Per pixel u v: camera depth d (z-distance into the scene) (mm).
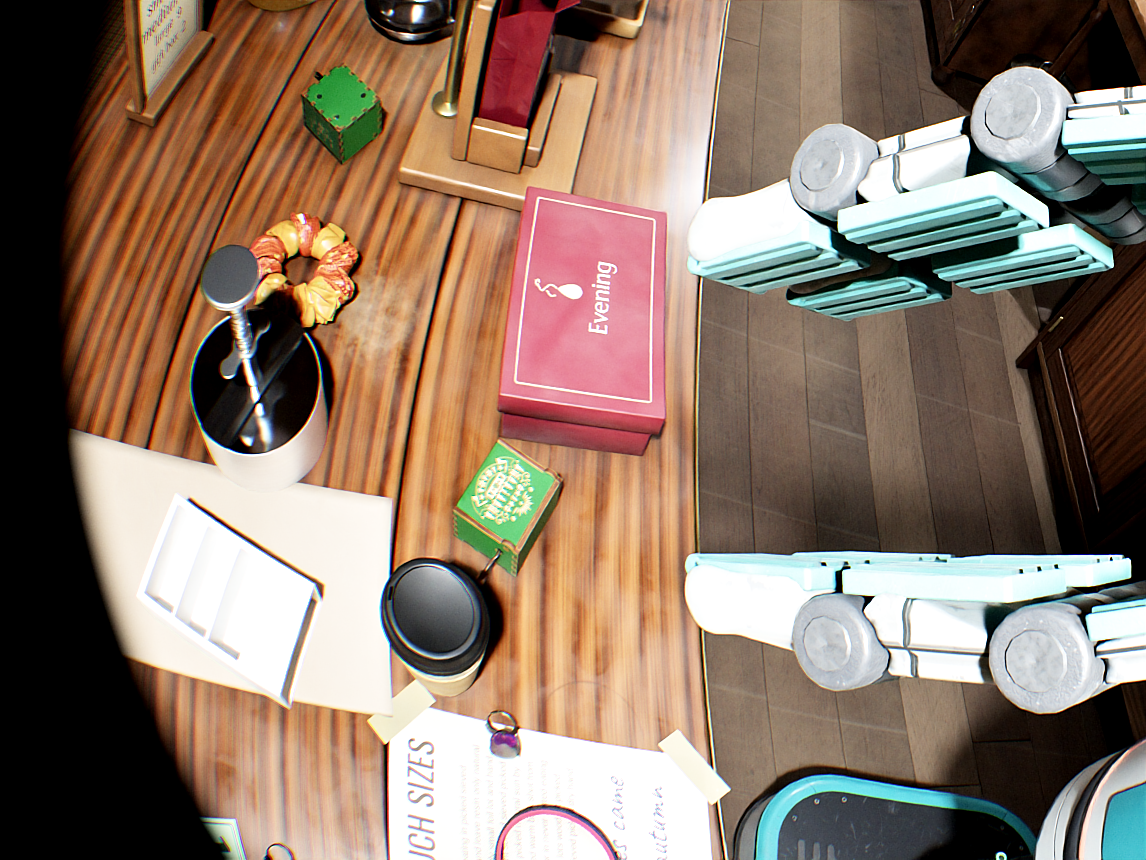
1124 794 647
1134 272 1946
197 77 497
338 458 458
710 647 1410
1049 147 133
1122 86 2901
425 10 709
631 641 524
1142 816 607
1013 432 2109
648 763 477
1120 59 2862
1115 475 1850
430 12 712
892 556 165
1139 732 1641
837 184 144
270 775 305
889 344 2065
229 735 298
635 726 489
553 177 683
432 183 612
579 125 730
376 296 540
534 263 579
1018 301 2393
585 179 724
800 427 1799
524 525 491
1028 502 2006
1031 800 1545
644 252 643
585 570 534
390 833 340
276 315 434
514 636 475
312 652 374
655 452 620
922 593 126
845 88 2538
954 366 2134
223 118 504
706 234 154
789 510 1669
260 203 502
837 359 1957
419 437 509
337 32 628
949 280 173
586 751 458
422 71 673
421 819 360
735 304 1888
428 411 523
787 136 2289
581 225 622
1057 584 134
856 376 1959
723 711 1350
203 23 501
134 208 407
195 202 456
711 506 1579
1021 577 124
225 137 499
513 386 518
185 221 442
